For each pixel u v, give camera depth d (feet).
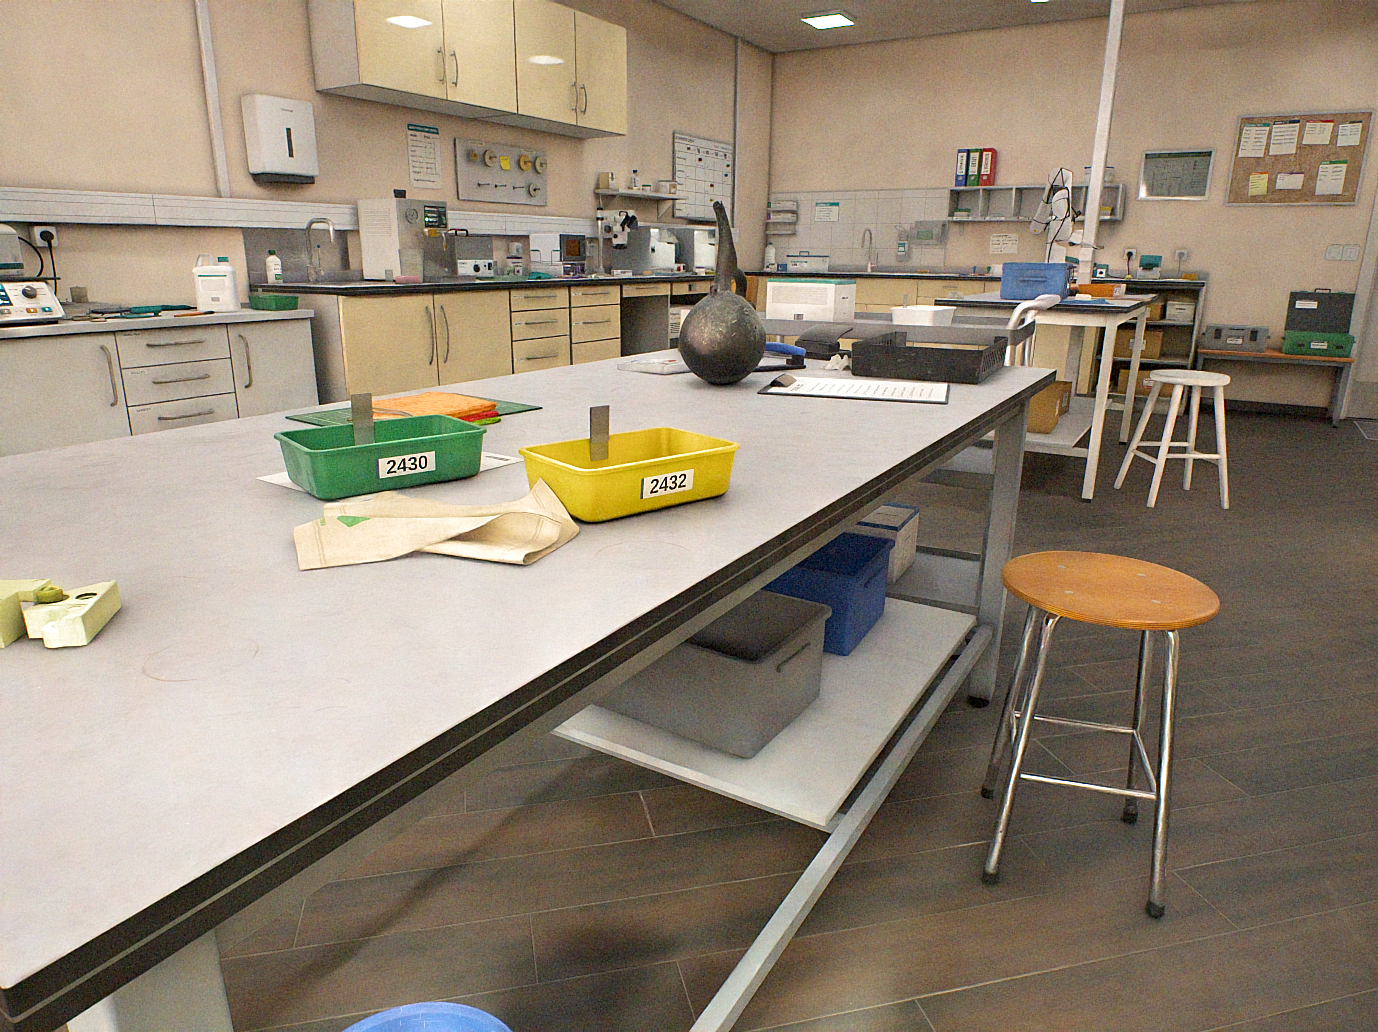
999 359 6.138
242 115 12.055
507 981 4.244
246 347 10.652
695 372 5.283
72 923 1.021
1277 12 18.531
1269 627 8.406
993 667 6.763
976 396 4.997
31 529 2.481
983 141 22.212
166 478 3.054
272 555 2.285
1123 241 21.119
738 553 2.330
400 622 1.877
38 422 8.962
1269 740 6.416
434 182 15.087
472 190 15.790
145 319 9.692
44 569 2.168
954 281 21.572
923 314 7.442
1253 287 19.963
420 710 1.517
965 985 4.236
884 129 23.414
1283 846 5.244
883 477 3.239
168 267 11.544
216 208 11.771
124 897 1.065
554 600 2.004
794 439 3.780
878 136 23.539
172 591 2.036
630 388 5.179
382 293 12.220
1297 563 10.199
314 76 12.854
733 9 20.130
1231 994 4.175
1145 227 20.805
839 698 5.447
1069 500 12.796
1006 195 22.217
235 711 1.506
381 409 3.929
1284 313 19.771
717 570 2.212
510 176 16.540
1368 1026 3.986
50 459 3.324
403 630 1.838
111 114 10.657
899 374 5.661
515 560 2.204
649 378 5.603
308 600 1.991
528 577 2.145
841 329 6.738
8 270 8.875
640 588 2.081
